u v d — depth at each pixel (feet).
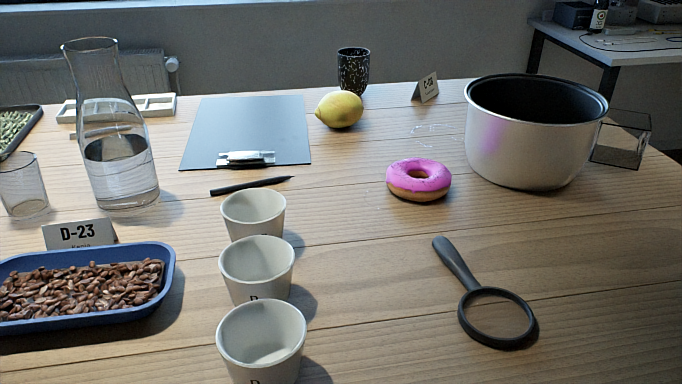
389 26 7.638
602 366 1.719
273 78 7.738
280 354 1.724
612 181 2.756
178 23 7.084
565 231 2.369
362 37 7.652
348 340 1.814
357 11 7.437
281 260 1.998
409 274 2.113
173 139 3.186
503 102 3.044
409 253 2.230
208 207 2.536
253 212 2.334
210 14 7.097
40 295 1.929
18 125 3.281
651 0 7.798
